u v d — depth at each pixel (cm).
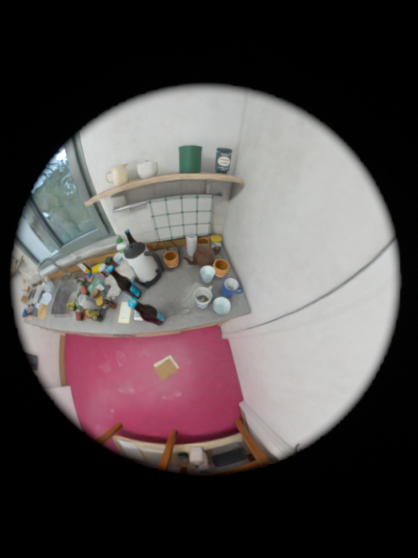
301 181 14.4
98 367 76.0
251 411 53.6
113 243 52.0
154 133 17.0
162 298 54.7
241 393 83.3
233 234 62.2
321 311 16.6
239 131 20.2
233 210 55.0
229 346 118.0
